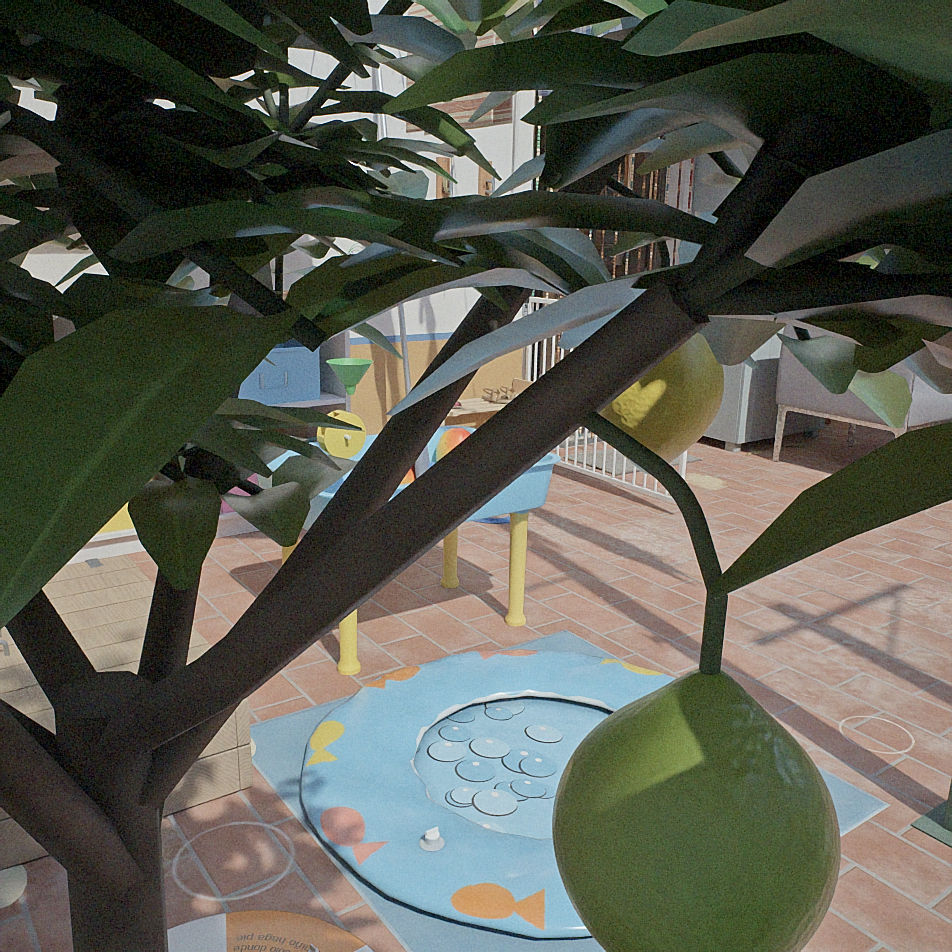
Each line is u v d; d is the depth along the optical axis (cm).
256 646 24.4
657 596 282.7
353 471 33.9
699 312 15.8
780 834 15.6
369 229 16.0
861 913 150.3
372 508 33.5
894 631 260.8
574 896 17.1
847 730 207.4
